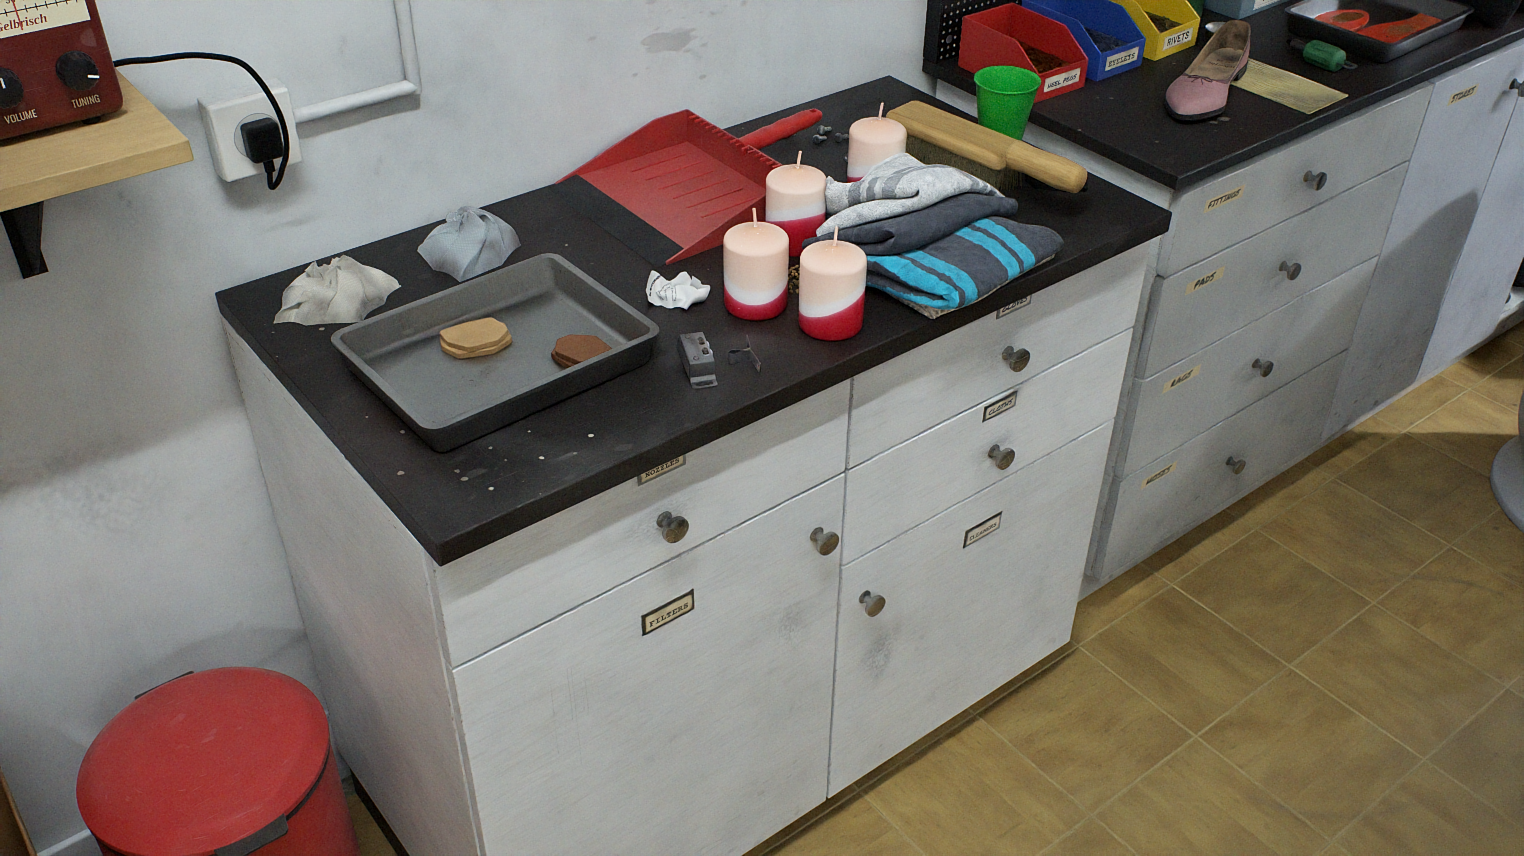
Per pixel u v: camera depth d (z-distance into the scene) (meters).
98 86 1.197
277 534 1.762
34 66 1.158
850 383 1.507
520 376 1.401
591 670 1.461
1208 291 1.983
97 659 1.686
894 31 2.012
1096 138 1.865
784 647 1.674
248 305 1.507
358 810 2.009
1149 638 2.303
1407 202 2.258
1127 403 2.034
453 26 1.570
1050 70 1.980
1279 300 2.141
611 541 1.380
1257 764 2.097
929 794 2.044
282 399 1.460
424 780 1.604
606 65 1.726
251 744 1.552
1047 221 1.681
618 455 1.308
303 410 1.405
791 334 1.476
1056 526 1.963
